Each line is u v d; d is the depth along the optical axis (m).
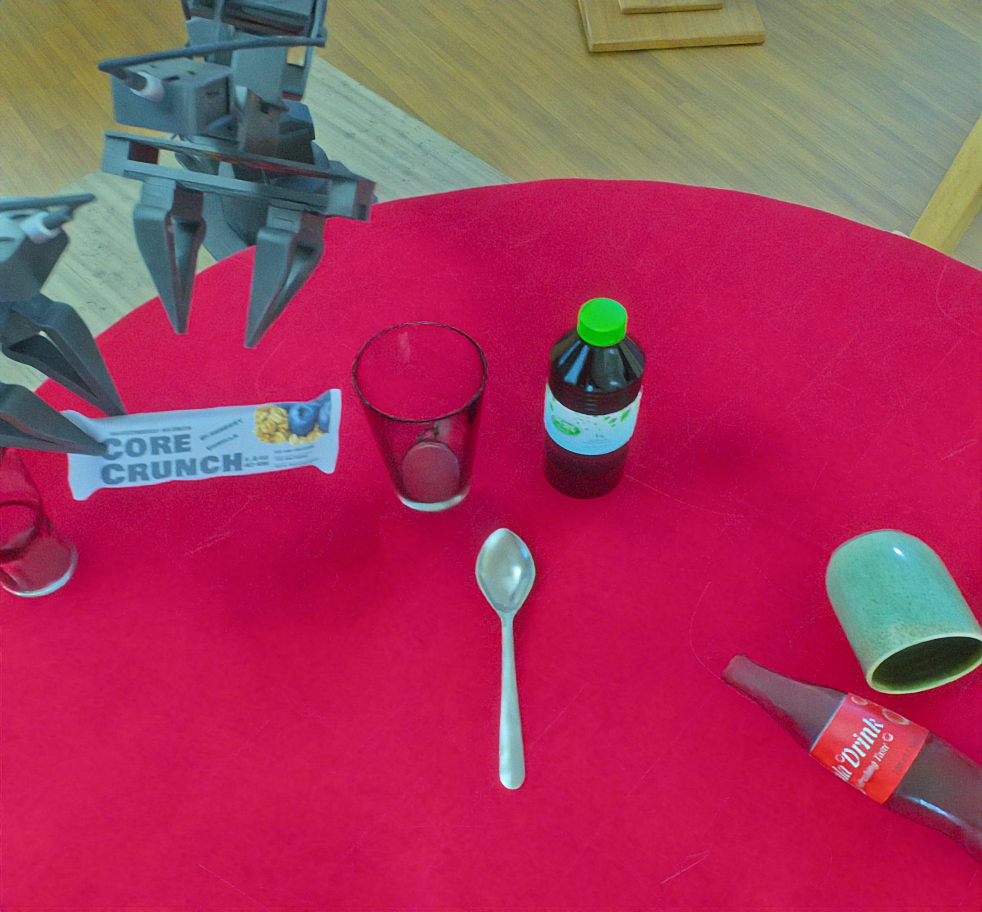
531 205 1.014
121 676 0.756
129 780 0.715
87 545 0.815
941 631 0.674
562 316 0.937
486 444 0.862
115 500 0.837
